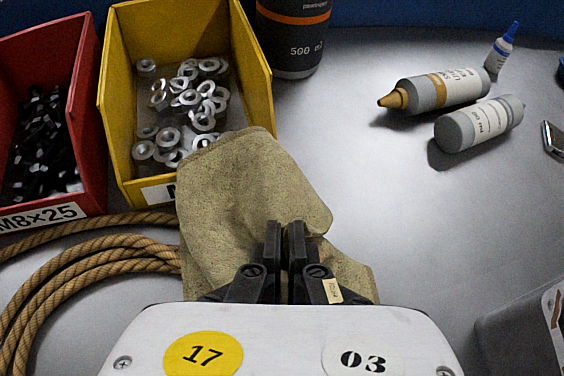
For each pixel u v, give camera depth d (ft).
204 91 0.873
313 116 0.889
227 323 0.295
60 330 0.623
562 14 1.049
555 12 1.044
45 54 0.861
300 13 0.758
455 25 1.140
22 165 0.760
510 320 0.435
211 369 0.237
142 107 0.903
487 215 0.717
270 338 0.269
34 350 0.599
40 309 0.616
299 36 0.820
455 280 0.642
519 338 0.410
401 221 0.722
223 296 0.406
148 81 0.959
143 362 0.252
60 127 0.809
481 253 0.668
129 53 0.940
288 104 0.914
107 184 0.795
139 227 0.739
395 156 0.815
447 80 0.819
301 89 0.945
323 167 0.803
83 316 0.638
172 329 0.292
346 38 1.083
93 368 0.585
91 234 0.733
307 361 0.237
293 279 0.448
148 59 0.925
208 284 0.617
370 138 0.847
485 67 1.018
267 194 0.596
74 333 0.620
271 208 0.580
